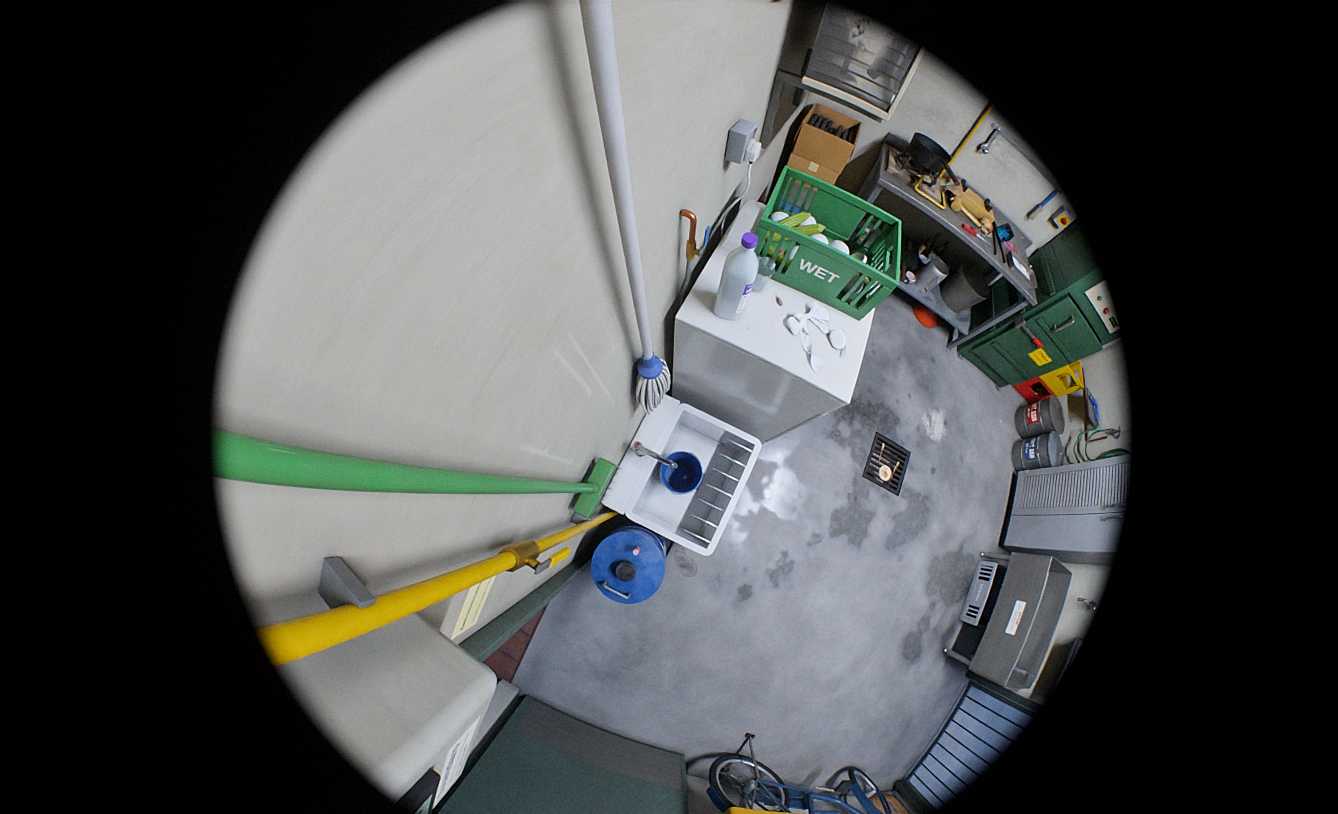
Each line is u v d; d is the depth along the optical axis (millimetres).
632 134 289
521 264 267
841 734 1281
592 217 328
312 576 145
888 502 1556
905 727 1259
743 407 1215
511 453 423
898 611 1435
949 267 1500
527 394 398
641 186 383
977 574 1430
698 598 1465
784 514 1546
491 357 295
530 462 496
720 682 1375
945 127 814
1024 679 826
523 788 720
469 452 327
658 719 1328
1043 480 1251
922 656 1368
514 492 370
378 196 108
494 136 153
